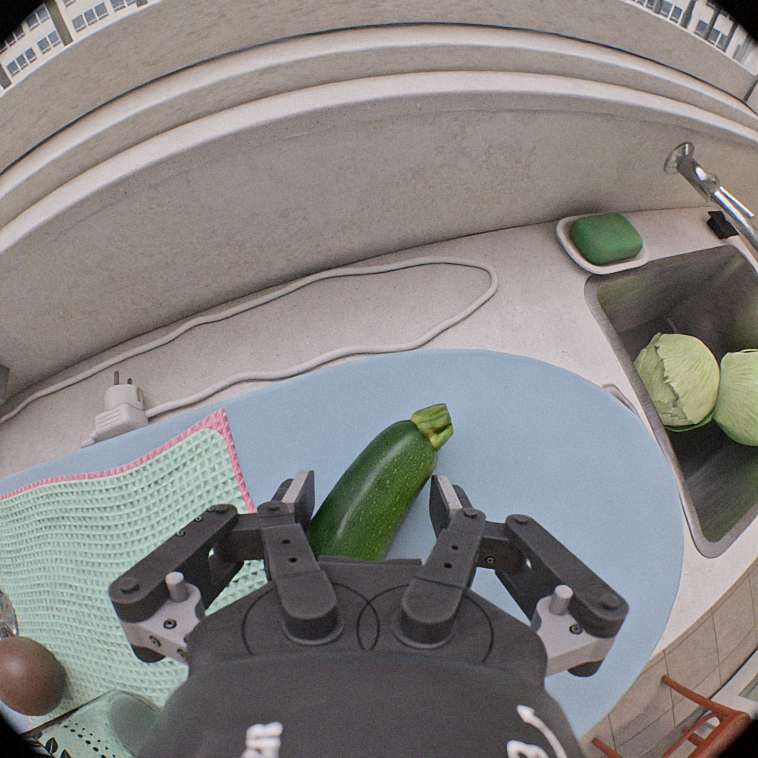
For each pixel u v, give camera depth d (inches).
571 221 13.23
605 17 6.91
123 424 9.28
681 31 6.63
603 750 23.66
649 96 8.21
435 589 2.73
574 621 2.73
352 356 11.40
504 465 7.17
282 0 5.72
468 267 12.74
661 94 8.55
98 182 6.00
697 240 14.01
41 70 4.12
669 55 8.09
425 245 13.16
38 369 10.69
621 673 5.18
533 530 4.15
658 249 13.50
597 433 7.36
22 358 9.67
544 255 13.04
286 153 7.81
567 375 7.91
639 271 12.79
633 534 6.44
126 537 6.48
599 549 6.38
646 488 6.81
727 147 10.20
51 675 4.06
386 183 9.85
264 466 7.22
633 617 5.69
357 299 12.22
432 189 10.60
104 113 6.16
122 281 9.32
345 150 8.31
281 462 7.26
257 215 9.38
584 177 11.54
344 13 6.58
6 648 3.59
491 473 7.12
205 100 6.41
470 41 6.82
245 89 6.57
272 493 7.01
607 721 27.59
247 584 6.25
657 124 8.98
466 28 7.51
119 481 6.96
